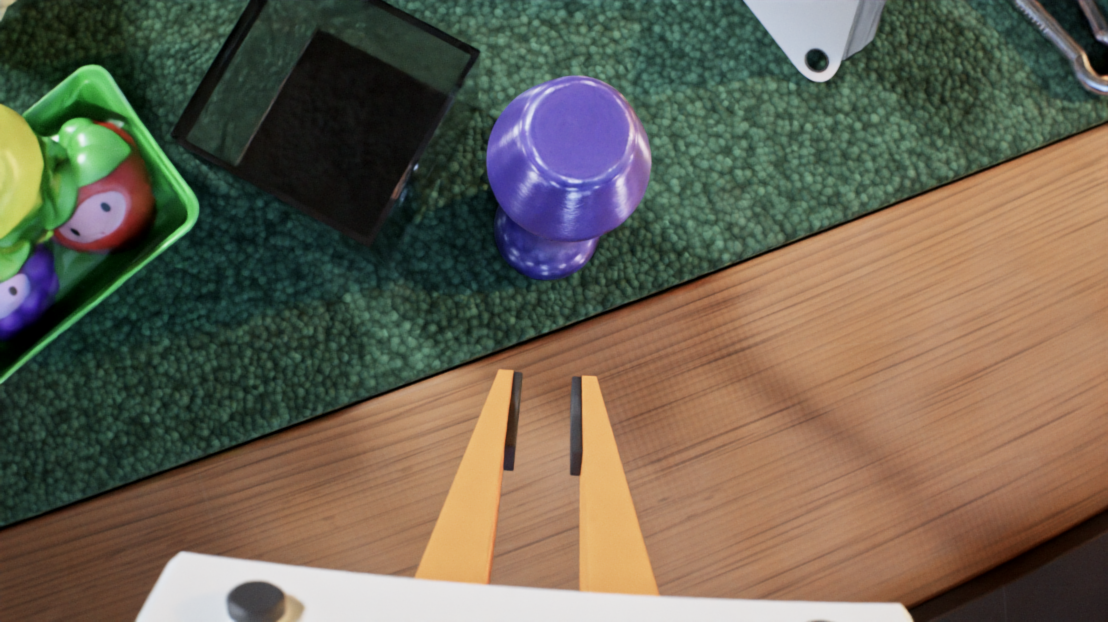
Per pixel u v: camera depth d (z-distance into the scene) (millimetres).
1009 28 458
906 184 446
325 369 419
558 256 415
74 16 425
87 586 402
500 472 180
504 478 420
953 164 449
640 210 436
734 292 435
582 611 105
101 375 412
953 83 453
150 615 97
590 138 267
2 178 327
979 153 450
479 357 444
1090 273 449
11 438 406
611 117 268
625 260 433
